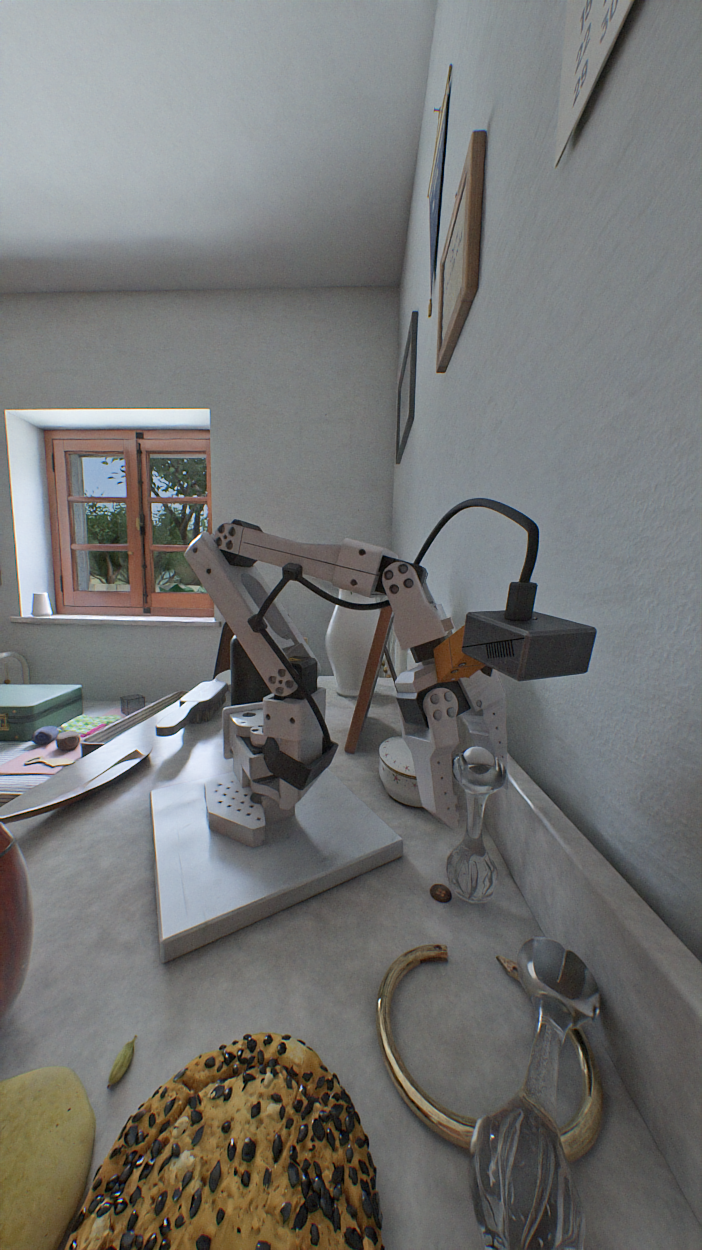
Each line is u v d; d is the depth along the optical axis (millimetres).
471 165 480
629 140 214
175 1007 179
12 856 161
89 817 325
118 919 225
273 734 269
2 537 1891
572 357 268
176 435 2006
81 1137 130
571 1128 136
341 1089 143
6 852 158
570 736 259
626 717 206
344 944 212
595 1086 147
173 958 200
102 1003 180
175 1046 163
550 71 310
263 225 1407
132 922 224
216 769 416
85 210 1363
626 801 204
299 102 1051
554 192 299
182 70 991
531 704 318
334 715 605
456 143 642
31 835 300
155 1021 173
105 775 398
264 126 1107
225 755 348
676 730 173
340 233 1433
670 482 180
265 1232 107
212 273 1625
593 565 238
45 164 1217
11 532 1886
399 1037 168
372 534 1802
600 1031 167
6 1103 136
